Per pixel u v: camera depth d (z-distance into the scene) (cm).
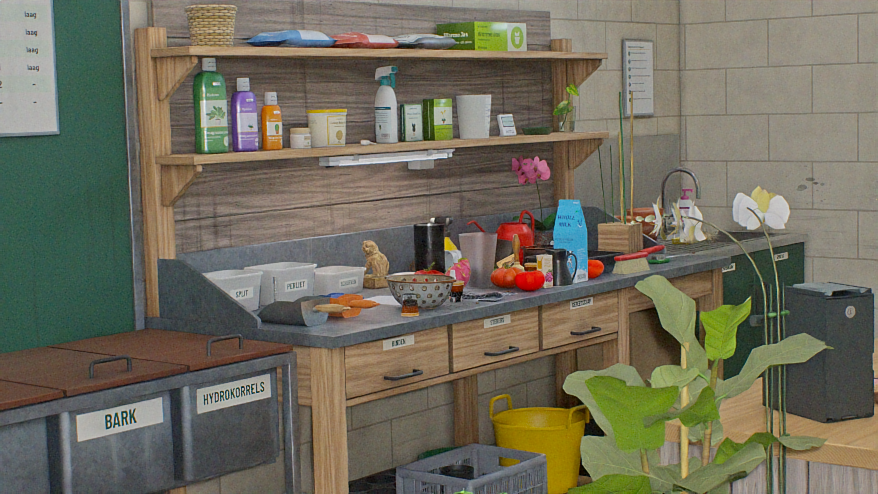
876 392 269.2
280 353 387.7
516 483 464.8
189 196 441.2
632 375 212.6
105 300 418.4
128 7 419.4
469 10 540.4
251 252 459.5
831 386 254.7
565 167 582.3
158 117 424.2
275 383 389.5
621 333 497.8
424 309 430.6
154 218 426.1
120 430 350.6
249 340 397.0
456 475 459.7
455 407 543.7
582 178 604.8
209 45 426.5
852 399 256.8
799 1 625.1
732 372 585.0
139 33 422.9
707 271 542.8
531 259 505.5
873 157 611.1
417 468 471.6
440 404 541.6
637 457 201.3
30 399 326.3
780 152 636.8
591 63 572.6
